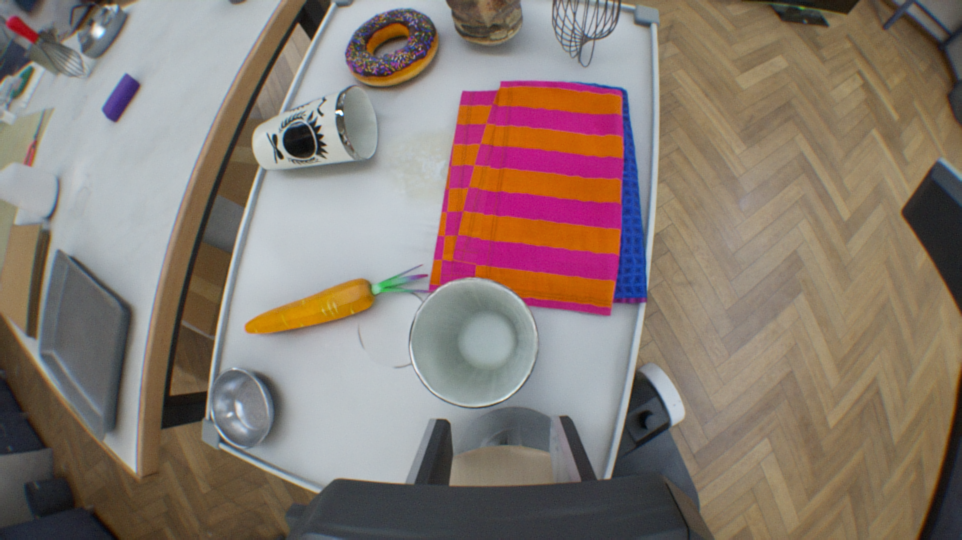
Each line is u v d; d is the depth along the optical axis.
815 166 1.121
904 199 1.037
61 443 1.316
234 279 0.345
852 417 0.954
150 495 1.199
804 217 1.101
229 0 0.421
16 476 0.954
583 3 0.356
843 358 1.000
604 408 0.294
